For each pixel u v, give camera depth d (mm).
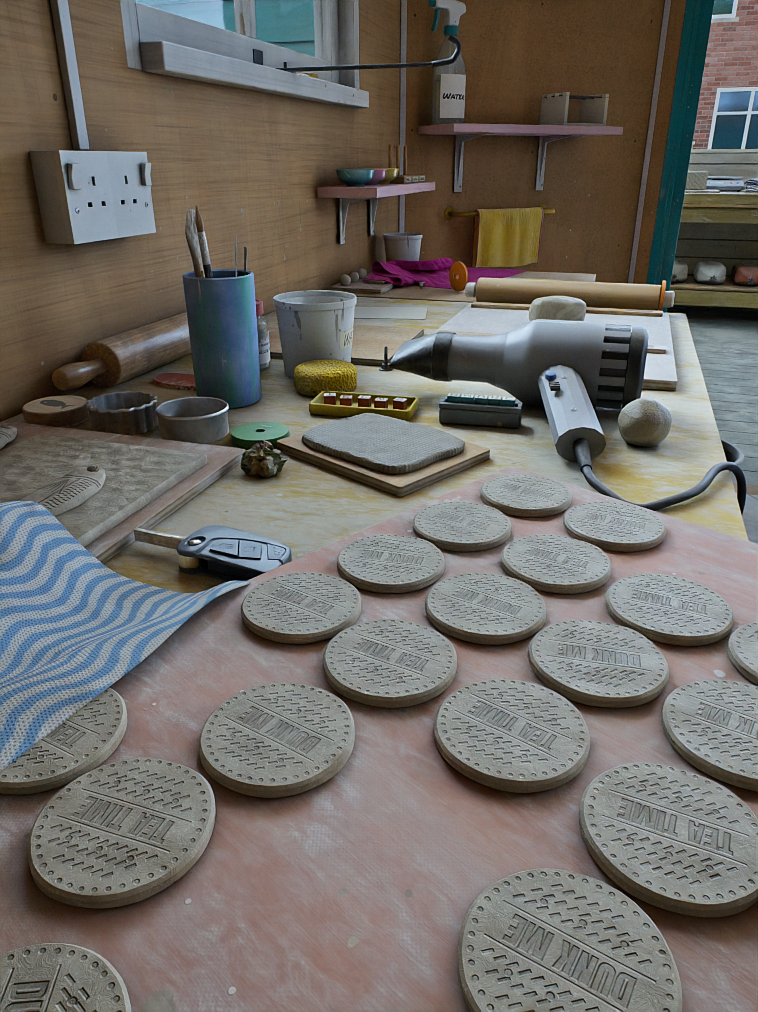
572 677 330
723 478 603
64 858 245
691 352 998
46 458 600
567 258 2163
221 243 1098
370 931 228
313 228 1401
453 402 724
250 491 582
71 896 234
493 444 676
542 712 310
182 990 212
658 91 2077
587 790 271
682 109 2078
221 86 1045
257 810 271
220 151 1064
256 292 1220
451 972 217
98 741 294
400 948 223
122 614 421
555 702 316
